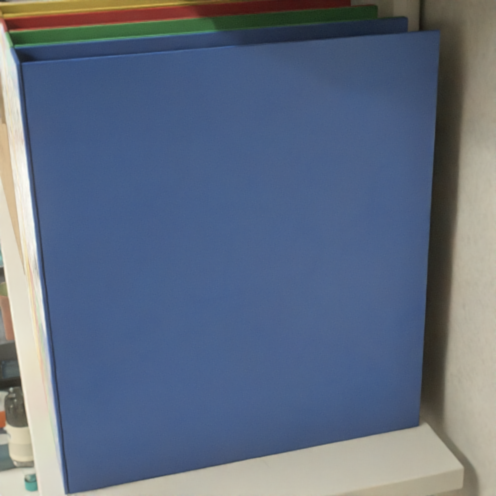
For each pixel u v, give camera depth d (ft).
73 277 2.027
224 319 2.168
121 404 2.172
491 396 2.213
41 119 1.888
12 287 3.237
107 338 2.102
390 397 2.382
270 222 2.112
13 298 3.161
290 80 2.005
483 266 2.170
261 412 2.288
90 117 1.914
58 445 2.179
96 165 1.953
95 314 2.073
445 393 2.445
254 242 2.119
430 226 2.405
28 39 2.148
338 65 2.024
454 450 2.438
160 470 2.267
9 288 3.231
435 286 2.421
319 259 2.181
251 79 1.980
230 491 2.222
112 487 2.244
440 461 2.310
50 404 2.294
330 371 2.302
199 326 2.156
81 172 1.949
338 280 2.216
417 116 2.120
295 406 2.310
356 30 2.173
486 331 2.196
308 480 2.253
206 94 1.965
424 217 2.220
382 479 2.251
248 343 2.209
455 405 2.399
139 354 2.138
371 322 2.284
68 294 2.038
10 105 2.314
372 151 2.120
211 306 2.146
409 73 2.077
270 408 2.292
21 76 1.849
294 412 2.316
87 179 1.958
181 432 2.245
